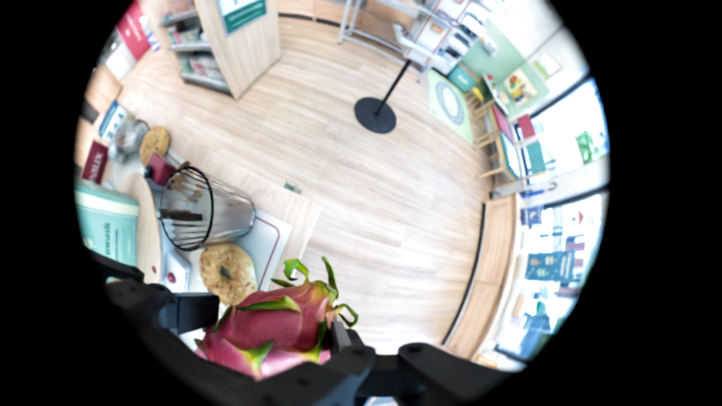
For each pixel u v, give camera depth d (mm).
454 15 322
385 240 955
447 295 886
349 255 884
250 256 153
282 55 1300
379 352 645
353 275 847
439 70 1796
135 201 79
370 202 1015
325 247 873
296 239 172
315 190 968
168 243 107
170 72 973
